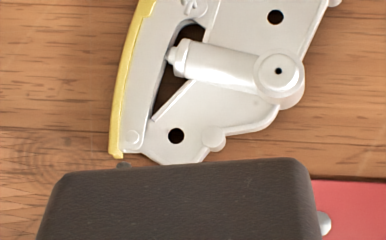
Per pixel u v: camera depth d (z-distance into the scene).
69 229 0.100
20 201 0.291
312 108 0.293
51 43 0.301
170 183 0.107
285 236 0.095
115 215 0.102
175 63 0.286
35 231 0.289
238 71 0.282
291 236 0.095
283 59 0.276
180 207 0.102
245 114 0.285
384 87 0.293
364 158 0.289
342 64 0.295
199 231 0.097
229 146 0.291
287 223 0.097
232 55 0.284
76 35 0.301
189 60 0.285
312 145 0.290
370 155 0.289
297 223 0.097
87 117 0.295
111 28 0.301
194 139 0.285
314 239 0.095
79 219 0.102
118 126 0.284
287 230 0.096
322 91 0.294
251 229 0.096
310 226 0.097
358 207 0.283
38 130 0.295
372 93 0.293
